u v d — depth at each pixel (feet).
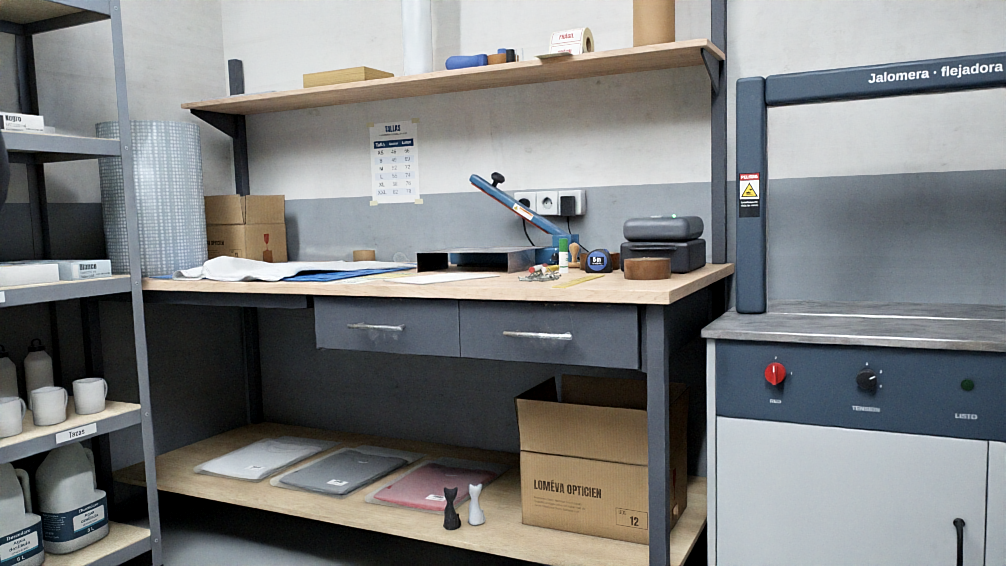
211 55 10.236
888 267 7.102
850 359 5.295
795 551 5.589
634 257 6.771
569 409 6.575
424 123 9.145
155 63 9.455
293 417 10.532
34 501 8.194
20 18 7.706
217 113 9.949
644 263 6.160
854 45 7.043
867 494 5.334
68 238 8.485
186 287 7.478
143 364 7.639
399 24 9.160
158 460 9.122
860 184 7.136
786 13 7.270
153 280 7.687
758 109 6.185
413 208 9.333
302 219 10.114
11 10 7.410
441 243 9.207
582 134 8.286
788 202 7.430
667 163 7.911
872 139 7.055
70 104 8.479
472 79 8.058
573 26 8.209
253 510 9.364
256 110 9.896
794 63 7.282
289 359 10.459
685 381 8.057
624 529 6.513
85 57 8.628
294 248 10.224
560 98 8.356
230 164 10.565
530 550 6.414
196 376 10.103
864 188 7.125
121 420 7.439
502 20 8.566
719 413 5.734
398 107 9.283
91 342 8.362
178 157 8.243
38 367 7.606
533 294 5.834
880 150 7.035
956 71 5.558
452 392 9.350
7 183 2.157
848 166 7.166
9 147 6.444
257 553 8.160
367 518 7.193
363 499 7.676
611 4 8.003
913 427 5.164
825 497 5.459
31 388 7.608
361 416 10.008
